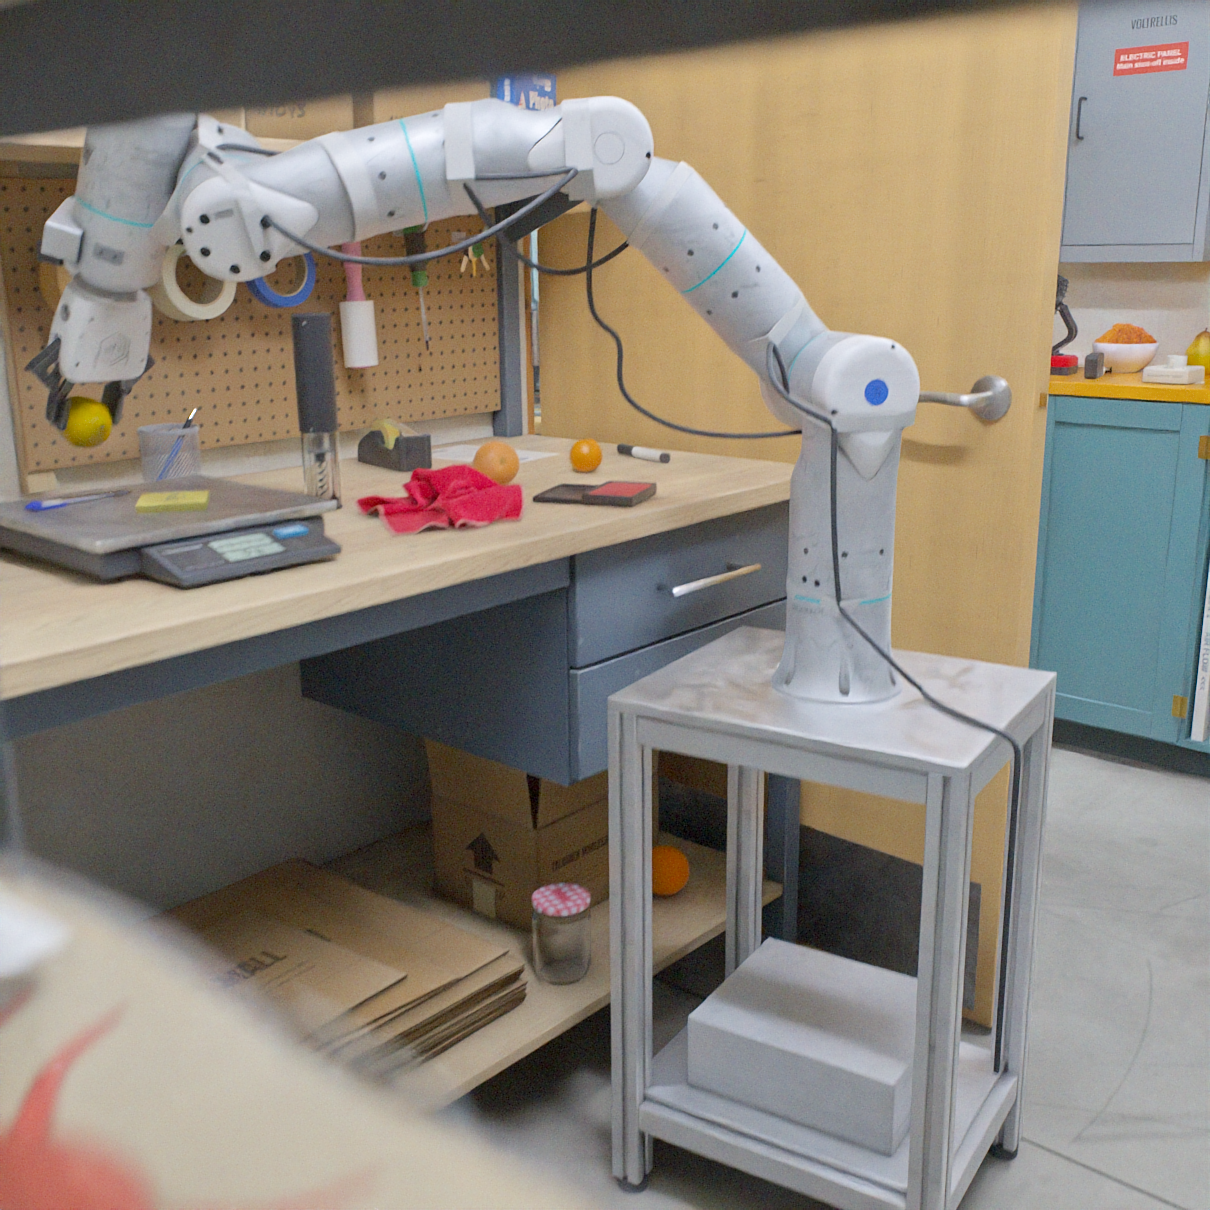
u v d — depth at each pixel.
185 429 1.877
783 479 2.002
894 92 1.949
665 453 2.156
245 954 1.859
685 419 2.336
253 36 0.288
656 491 1.891
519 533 1.647
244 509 1.540
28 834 1.948
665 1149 1.888
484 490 1.710
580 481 2.006
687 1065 1.823
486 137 1.364
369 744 2.406
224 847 2.208
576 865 2.131
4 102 0.362
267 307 2.066
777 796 2.223
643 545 1.823
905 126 1.948
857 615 1.583
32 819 1.949
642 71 2.255
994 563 1.984
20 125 0.359
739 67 2.122
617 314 2.397
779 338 1.552
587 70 0.230
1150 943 2.424
